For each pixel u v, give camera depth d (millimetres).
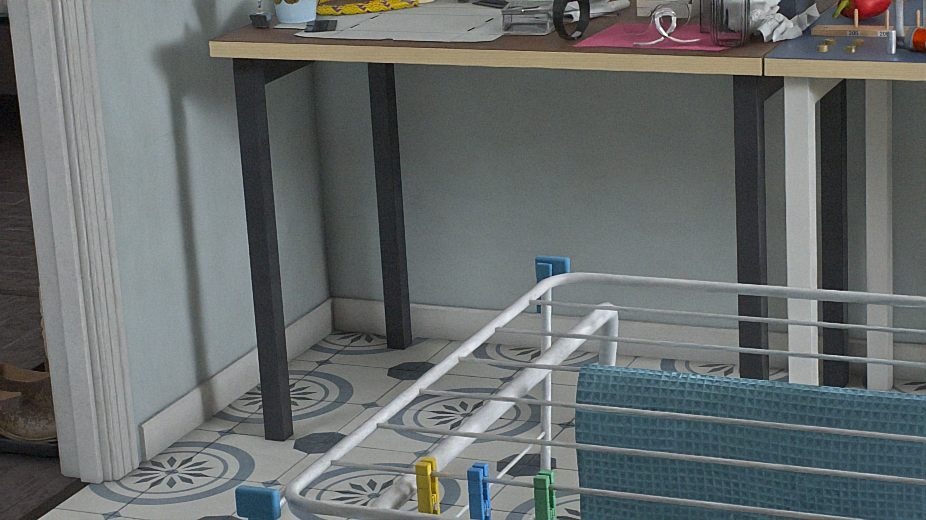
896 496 1707
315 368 4583
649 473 1775
